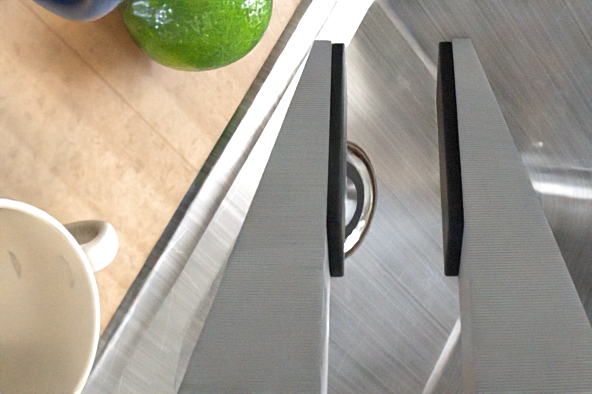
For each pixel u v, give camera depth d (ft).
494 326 0.412
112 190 1.436
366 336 2.669
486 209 0.452
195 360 0.408
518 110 2.823
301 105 0.499
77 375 1.181
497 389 0.393
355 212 2.623
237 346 0.412
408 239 2.776
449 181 0.467
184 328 1.520
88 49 1.405
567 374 0.395
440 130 0.514
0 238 1.232
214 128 1.564
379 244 2.694
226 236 1.574
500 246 0.438
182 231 1.508
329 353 2.573
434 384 2.862
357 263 2.636
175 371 1.509
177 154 1.516
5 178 1.318
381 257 2.701
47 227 1.159
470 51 0.517
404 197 2.759
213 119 1.562
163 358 1.493
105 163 1.428
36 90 1.349
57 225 1.153
